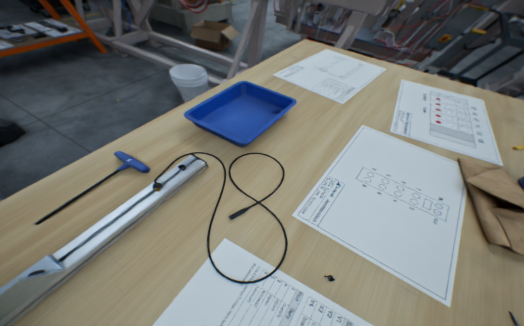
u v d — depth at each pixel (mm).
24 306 220
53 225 300
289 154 426
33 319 233
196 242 300
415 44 1765
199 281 268
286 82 613
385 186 390
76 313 239
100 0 1902
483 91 669
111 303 247
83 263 260
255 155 417
